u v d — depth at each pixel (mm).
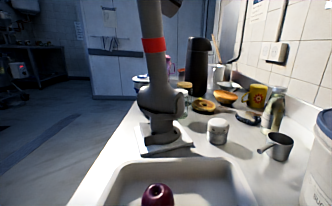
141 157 377
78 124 2139
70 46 4011
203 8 2713
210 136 446
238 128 551
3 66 2419
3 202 1095
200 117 612
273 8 828
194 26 2886
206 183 314
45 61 4031
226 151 423
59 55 4038
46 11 3688
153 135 406
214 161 328
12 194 1154
